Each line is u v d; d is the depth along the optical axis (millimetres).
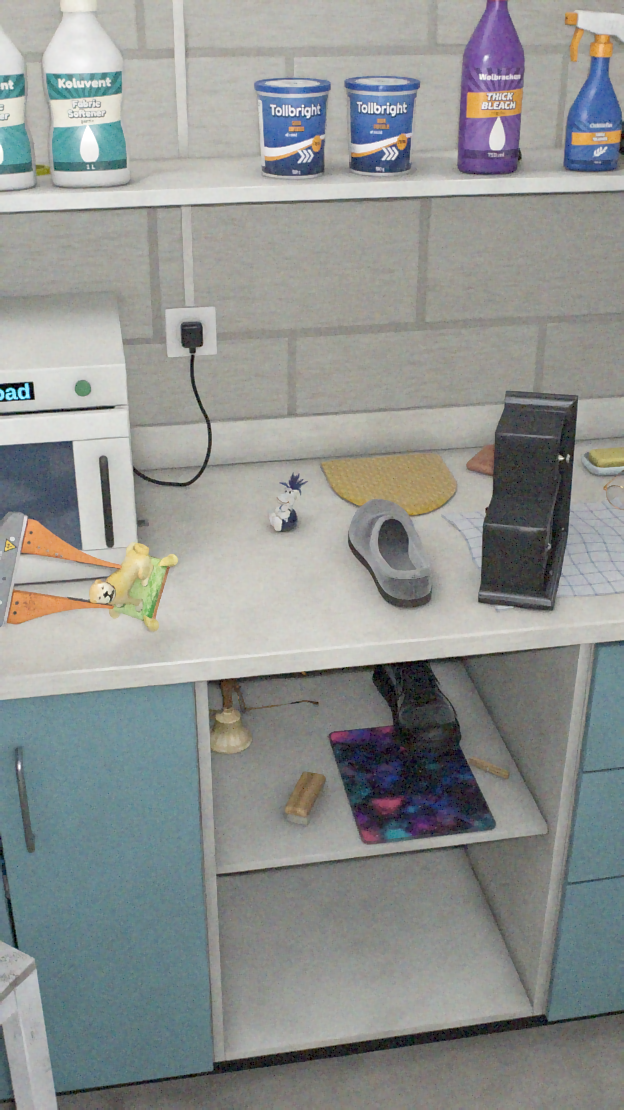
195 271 2024
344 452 2199
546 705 1922
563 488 1863
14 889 1758
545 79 1979
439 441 2222
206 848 1810
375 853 1913
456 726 2120
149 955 1862
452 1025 2086
